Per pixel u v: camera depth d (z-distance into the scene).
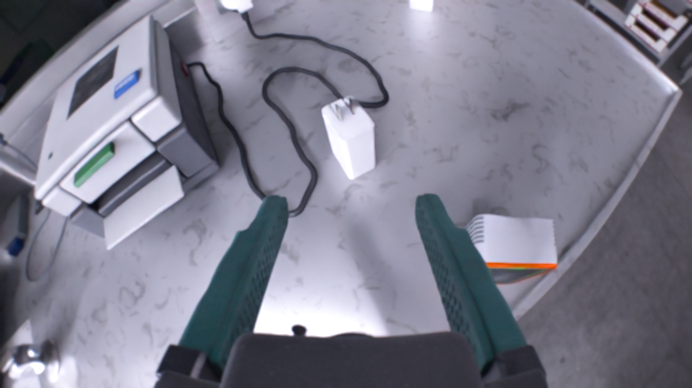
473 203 0.267
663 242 0.913
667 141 1.147
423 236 0.129
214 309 0.075
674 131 1.168
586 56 0.343
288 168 0.307
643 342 0.747
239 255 0.099
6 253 0.320
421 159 0.293
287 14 0.443
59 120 0.214
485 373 0.060
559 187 0.260
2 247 0.329
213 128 0.346
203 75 0.400
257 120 0.341
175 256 0.279
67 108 0.220
